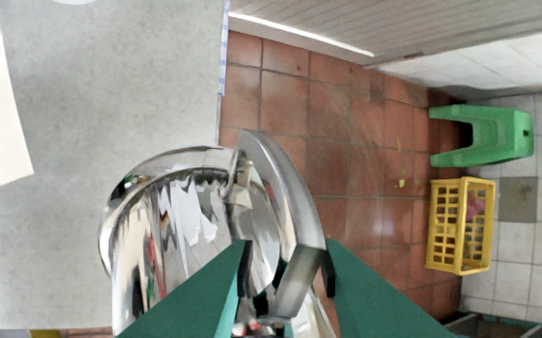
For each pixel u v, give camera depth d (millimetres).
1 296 335
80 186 384
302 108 1566
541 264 1806
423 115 1974
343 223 1669
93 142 392
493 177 2065
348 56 1623
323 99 1625
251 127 1447
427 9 1151
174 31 439
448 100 2103
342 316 95
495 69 1593
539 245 1825
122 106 408
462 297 2152
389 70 1763
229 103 1401
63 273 371
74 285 377
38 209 360
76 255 379
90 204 389
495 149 1743
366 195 1744
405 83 1901
